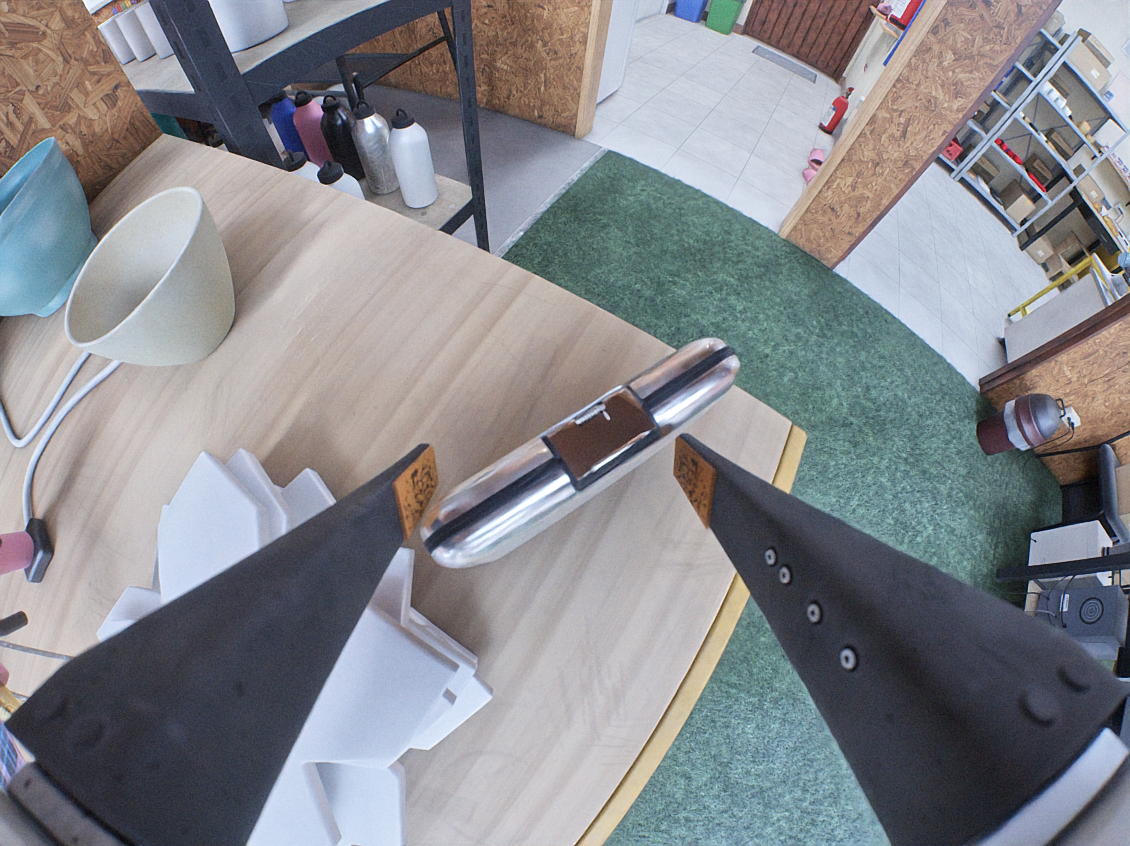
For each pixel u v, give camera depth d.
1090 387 0.850
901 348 1.366
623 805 0.128
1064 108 1.004
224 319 0.170
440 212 0.701
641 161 1.569
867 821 0.750
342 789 0.094
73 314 0.110
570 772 0.132
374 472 0.168
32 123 0.112
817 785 0.812
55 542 0.128
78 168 0.189
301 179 0.227
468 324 0.195
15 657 0.093
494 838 0.118
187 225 0.154
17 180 0.117
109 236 0.123
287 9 0.293
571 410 0.184
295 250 0.205
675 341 1.256
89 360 0.169
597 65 1.264
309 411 0.174
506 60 1.355
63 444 0.148
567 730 0.139
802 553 0.051
